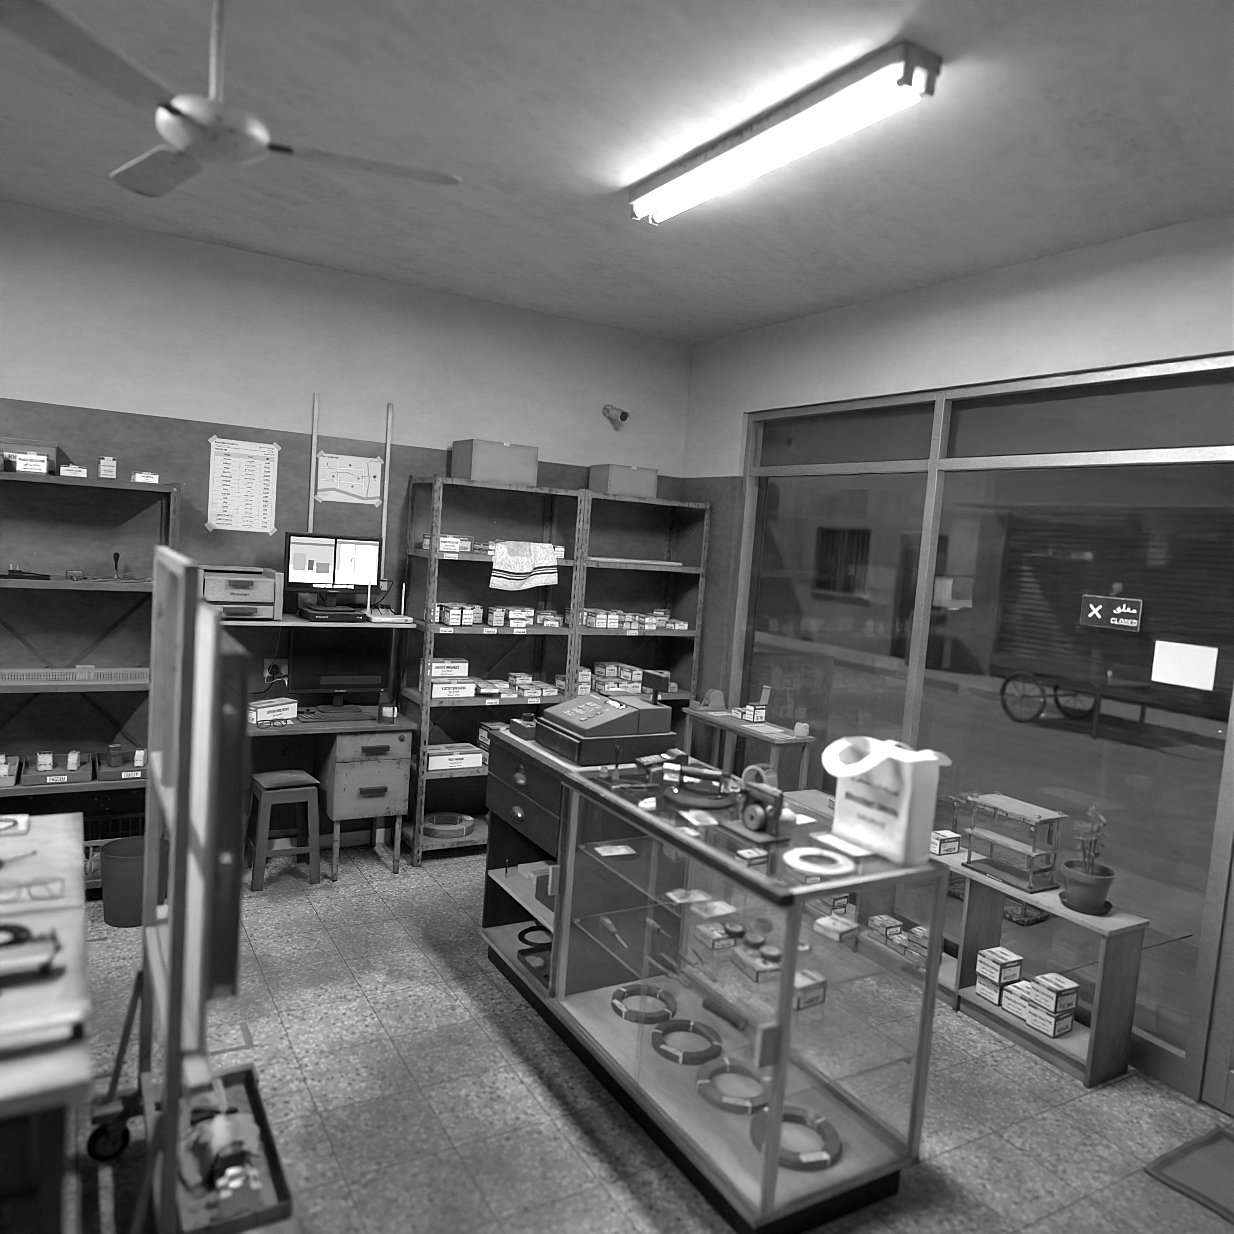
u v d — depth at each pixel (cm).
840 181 296.4
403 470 474.4
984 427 393.2
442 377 479.4
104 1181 231.9
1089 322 337.6
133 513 414.5
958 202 306.5
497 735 352.9
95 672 379.7
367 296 455.8
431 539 445.6
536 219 353.8
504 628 469.6
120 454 409.4
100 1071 276.4
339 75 250.2
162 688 233.0
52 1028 154.2
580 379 519.7
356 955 361.8
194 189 348.5
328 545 433.8
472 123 273.8
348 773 428.4
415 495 478.0
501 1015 325.2
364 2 213.9
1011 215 314.4
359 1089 277.0
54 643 404.5
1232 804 295.1
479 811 517.1
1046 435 368.1
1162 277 315.3
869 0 198.8
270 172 325.3
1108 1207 249.6
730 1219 232.0
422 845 459.8
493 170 308.5
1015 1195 251.7
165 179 223.8
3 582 359.6
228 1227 197.4
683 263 395.7
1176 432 324.7
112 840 390.4
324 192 341.4
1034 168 276.2
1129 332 324.7
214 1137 217.2
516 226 363.7
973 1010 347.3
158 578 229.8
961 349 386.2
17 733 401.2
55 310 391.5
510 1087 283.5
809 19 207.6
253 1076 248.1
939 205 310.3
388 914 401.7
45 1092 138.6
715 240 362.8
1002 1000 337.7
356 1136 255.8
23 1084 139.0
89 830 416.0
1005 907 454.8
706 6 205.5
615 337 528.0
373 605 460.6
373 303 457.7
